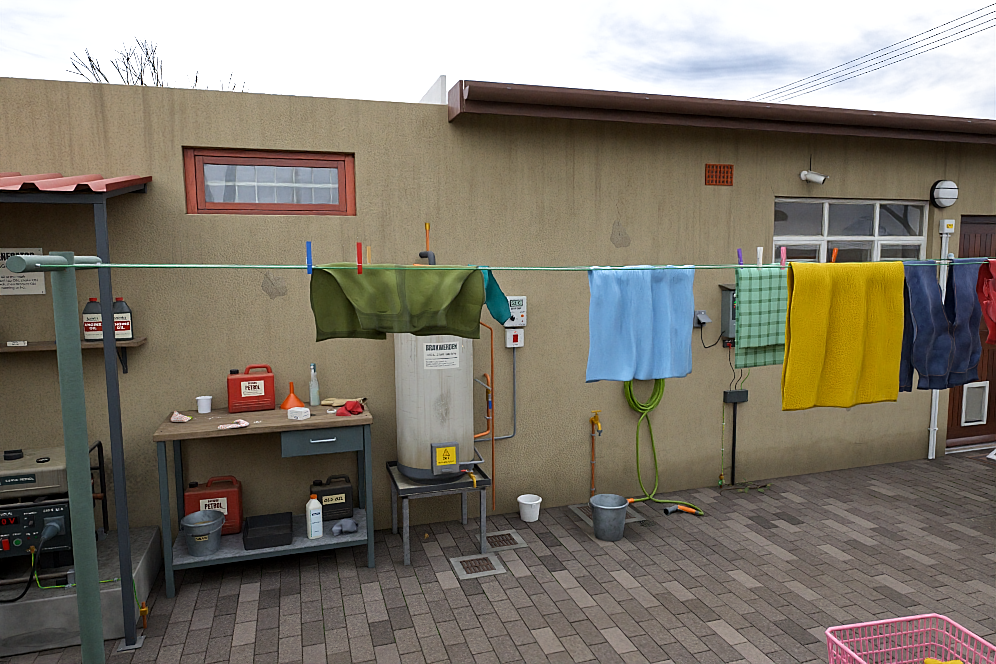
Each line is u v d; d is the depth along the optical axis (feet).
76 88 11.652
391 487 13.818
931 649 9.690
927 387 7.638
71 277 4.970
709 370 16.257
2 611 9.594
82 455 5.096
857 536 13.591
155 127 12.085
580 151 14.654
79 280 11.960
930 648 9.092
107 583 10.179
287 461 13.395
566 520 14.539
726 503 15.454
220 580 11.947
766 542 13.344
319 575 12.141
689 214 15.651
